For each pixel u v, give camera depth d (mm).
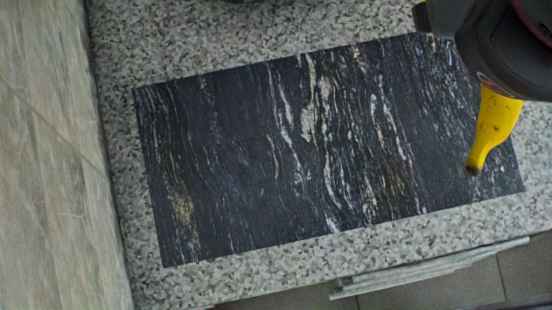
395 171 836
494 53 395
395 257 820
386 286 1325
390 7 872
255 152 841
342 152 840
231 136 845
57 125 626
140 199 833
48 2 677
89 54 850
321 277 817
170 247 823
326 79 856
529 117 847
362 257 820
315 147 842
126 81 858
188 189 834
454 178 834
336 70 857
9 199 456
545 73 394
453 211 828
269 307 1708
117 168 840
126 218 830
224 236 825
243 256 821
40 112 576
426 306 1705
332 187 833
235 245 823
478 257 1063
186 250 822
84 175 698
